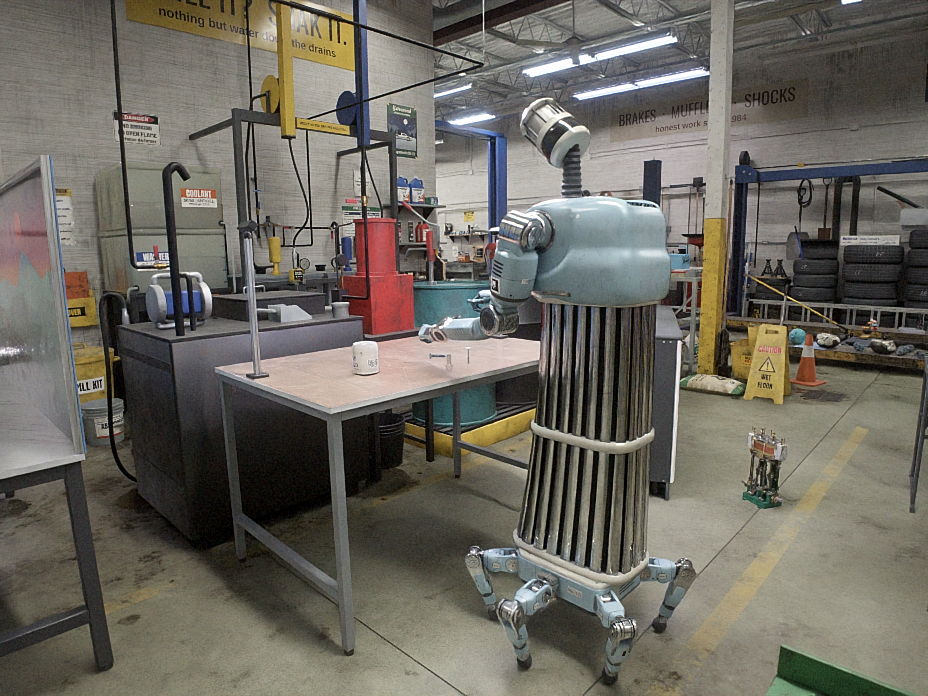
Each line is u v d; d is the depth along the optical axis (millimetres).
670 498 2876
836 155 8767
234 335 2407
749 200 9766
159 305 2399
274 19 5130
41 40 3887
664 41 7490
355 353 2023
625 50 7875
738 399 4701
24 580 2162
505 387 4068
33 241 1723
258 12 5014
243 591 2122
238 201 4233
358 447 2946
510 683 1653
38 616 1941
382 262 3142
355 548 2439
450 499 2915
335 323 2767
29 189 1679
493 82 10232
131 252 2469
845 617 1892
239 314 2776
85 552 1620
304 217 5599
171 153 4637
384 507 2831
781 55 7932
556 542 1773
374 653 1788
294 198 5498
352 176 5949
